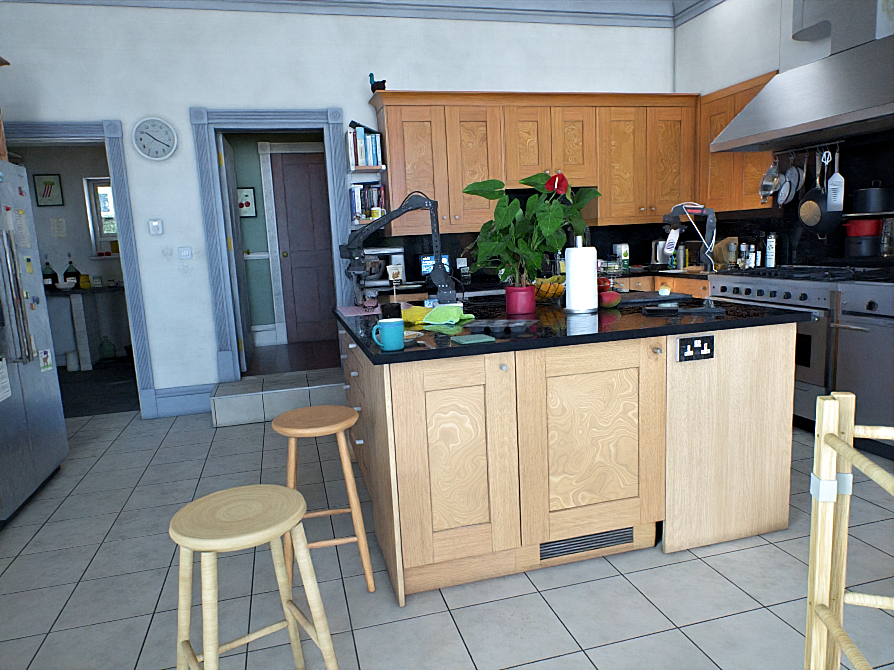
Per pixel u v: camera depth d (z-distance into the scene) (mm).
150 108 4468
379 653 1912
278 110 4672
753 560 2329
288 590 1730
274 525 1403
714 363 2342
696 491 2404
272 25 4599
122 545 2707
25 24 4201
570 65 5239
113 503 3168
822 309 3632
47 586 2401
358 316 2980
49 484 3479
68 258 7118
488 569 2290
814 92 3594
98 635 2075
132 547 2684
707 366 2335
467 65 5015
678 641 1897
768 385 2422
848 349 3323
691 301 2900
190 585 1558
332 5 4667
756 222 4682
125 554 2624
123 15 4343
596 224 5167
